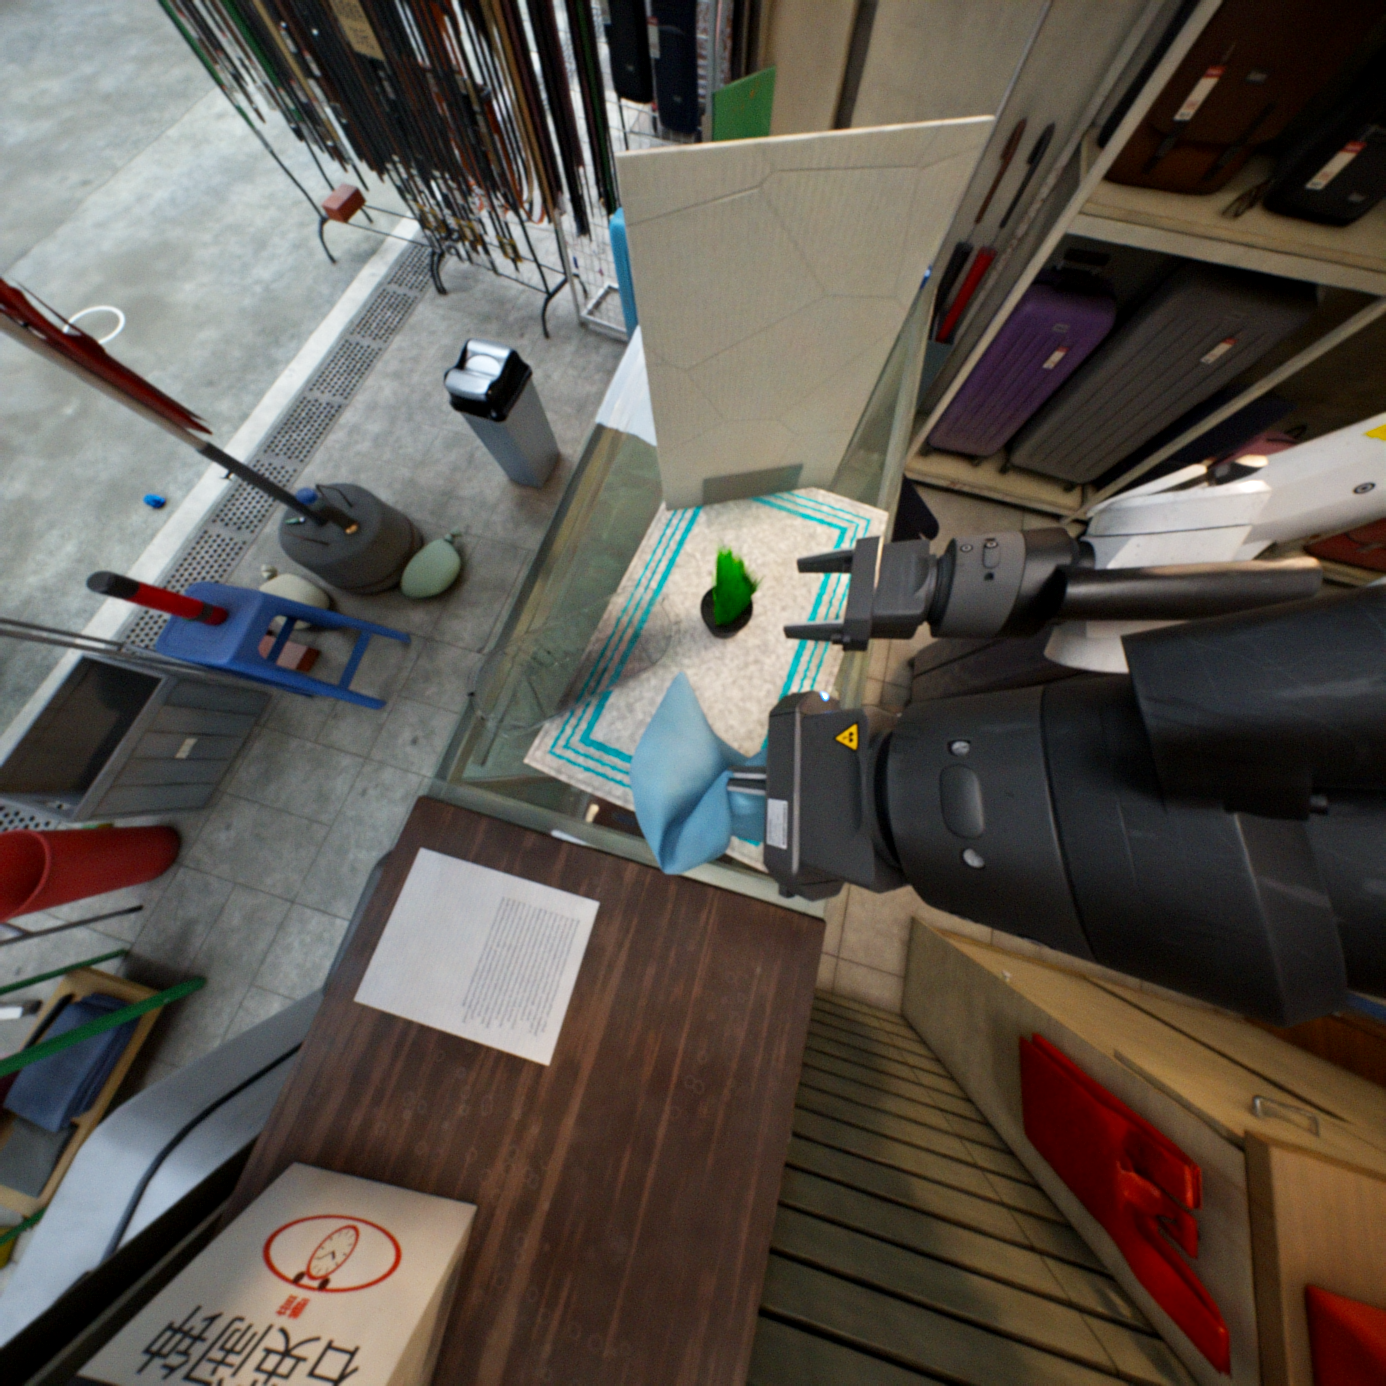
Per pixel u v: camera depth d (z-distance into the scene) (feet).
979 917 0.325
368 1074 1.076
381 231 6.755
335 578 4.524
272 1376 0.700
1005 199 3.497
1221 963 0.203
